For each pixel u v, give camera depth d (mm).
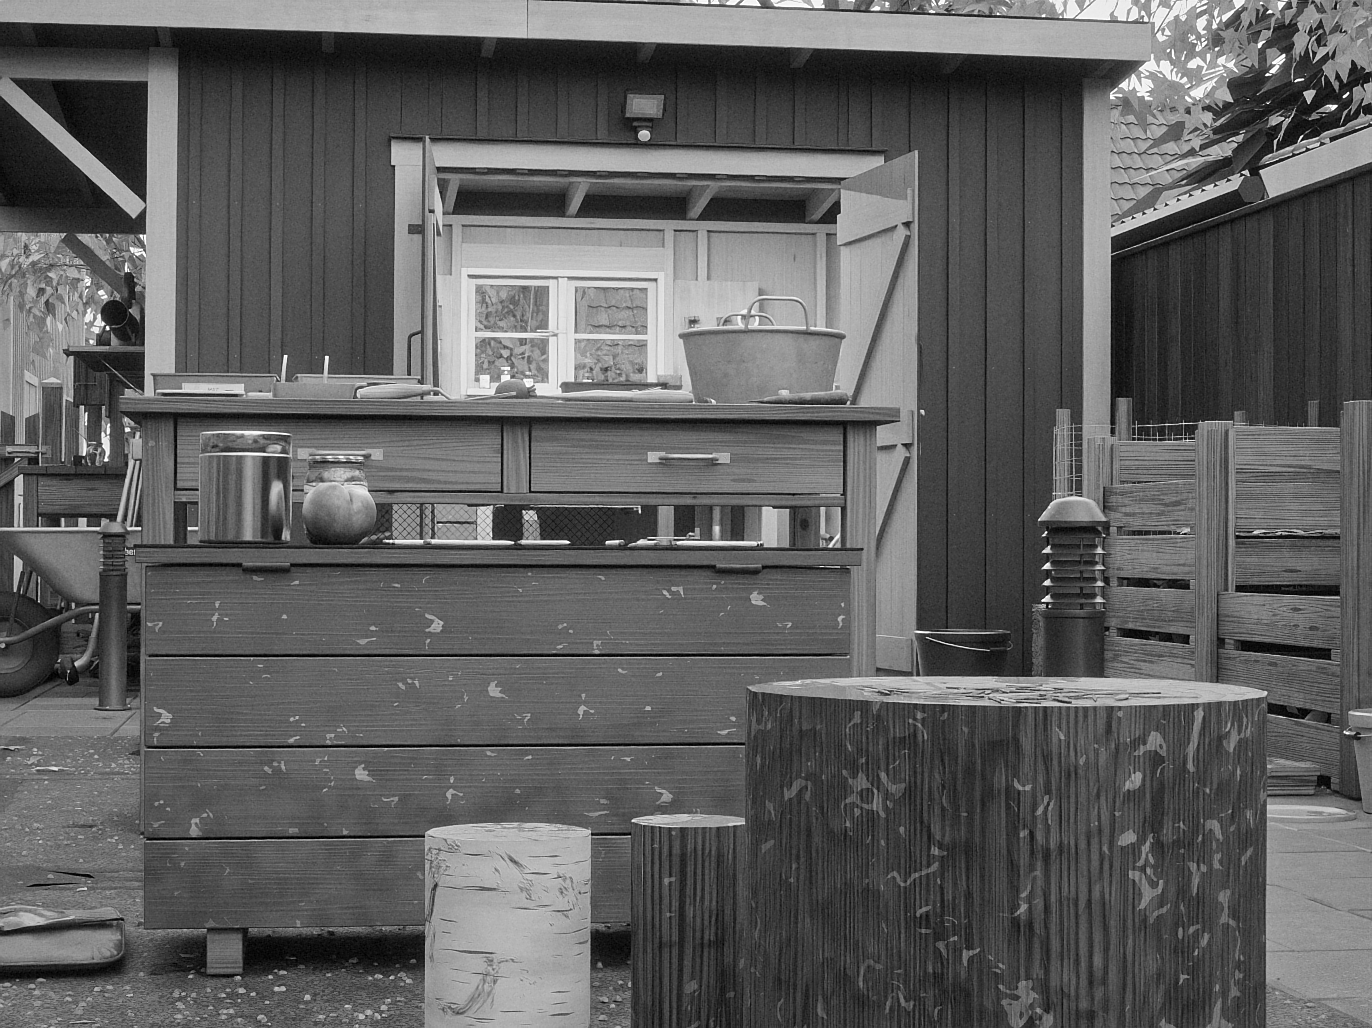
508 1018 2044
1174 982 1790
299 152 9487
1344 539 5520
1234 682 6240
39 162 11604
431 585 3171
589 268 12293
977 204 9884
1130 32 9679
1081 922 1763
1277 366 8459
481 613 3180
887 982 1808
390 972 3192
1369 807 5124
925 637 7920
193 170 9411
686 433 4883
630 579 3210
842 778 1841
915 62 9854
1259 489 6420
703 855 2246
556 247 12270
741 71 9749
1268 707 6061
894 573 9165
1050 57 9641
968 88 9885
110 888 3936
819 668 3245
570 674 3196
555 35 9341
